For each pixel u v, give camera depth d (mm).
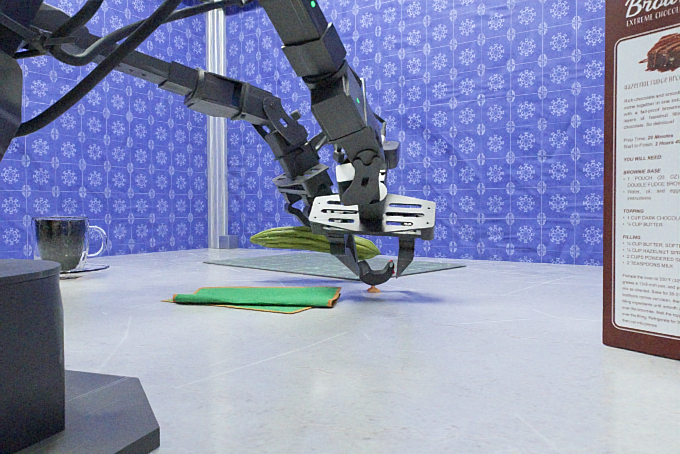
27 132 263
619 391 335
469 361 401
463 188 1199
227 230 1591
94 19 1291
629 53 426
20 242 1160
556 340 464
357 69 1340
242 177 1557
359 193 614
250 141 1537
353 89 532
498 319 552
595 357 411
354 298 684
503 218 1152
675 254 401
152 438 254
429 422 287
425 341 462
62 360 257
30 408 239
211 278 888
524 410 304
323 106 511
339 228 667
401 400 320
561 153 1086
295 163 795
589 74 1055
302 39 501
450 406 310
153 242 1431
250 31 1527
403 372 375
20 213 1160
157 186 1439
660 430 276
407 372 375
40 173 1193
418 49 1249
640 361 400
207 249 1529
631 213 427
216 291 702
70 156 1247
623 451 253
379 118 761
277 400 321
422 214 667
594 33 1048
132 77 1375
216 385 349
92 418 270
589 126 1057
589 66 1055
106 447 237
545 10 1096
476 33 1175
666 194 405
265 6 486
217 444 262
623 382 352
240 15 1546
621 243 433
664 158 406
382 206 660
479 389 339
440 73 1222
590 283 811
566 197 1083
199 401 320
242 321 547
